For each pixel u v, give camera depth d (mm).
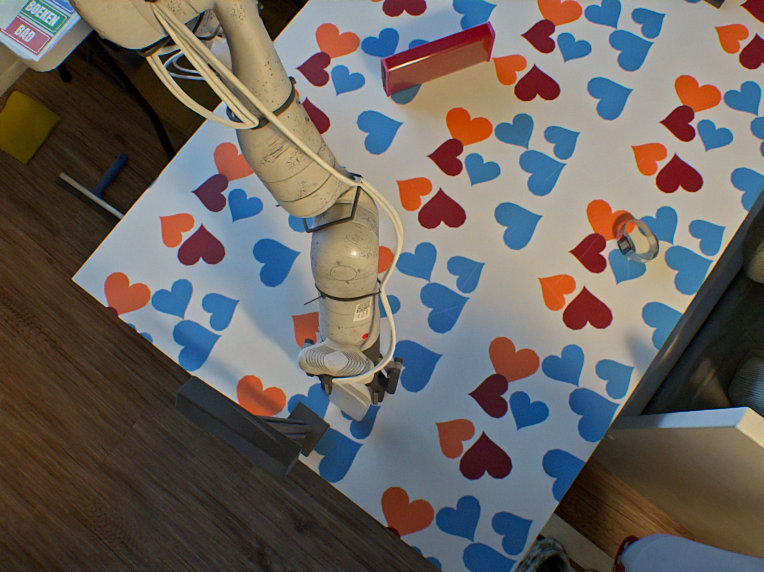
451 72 1128
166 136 1796
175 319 1057
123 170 1914
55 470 1731
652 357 1025
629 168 1094
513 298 1051
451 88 1134
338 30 1164
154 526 1694
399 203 1090
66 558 1681
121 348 1798
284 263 1073
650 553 907
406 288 1059
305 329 1048
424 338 1040
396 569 1657
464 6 1169
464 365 1029
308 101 1135
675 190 1083
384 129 1120
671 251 1061
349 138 1118
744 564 686
